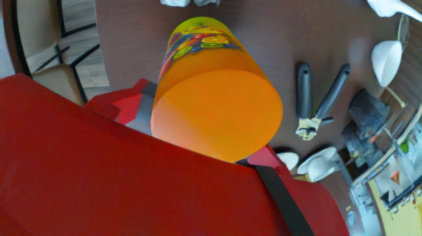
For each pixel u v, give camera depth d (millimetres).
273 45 159
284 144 317
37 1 157
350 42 145
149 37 142
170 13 127
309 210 50
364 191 2080
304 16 129
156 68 169
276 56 169
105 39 132
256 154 96
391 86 599
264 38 153
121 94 58
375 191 932
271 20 137
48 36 275
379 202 793
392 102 605
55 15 247
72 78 435
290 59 172
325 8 116
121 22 123
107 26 122
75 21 568
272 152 89
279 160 86
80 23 590
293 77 193
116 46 141
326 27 135
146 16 125
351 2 98
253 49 162
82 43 686
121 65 159
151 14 124
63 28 316
